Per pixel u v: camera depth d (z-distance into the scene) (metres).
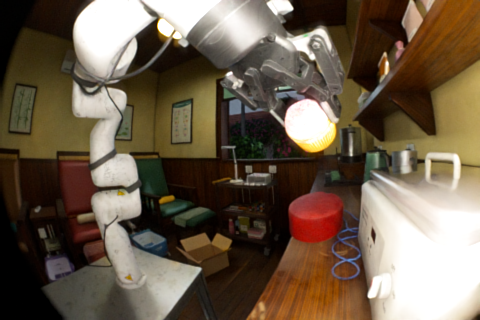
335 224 0.415
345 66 1.844
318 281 0.242
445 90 0.365
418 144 0.620
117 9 0.083
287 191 2.001
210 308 0.437
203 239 1.497
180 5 0.087
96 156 0.300
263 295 0.215
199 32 0.107
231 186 1.698
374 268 0.180
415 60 0.282
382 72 0.697
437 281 0.051
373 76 1.173
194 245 1.382
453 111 0.337
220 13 0.097
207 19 0.098
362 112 0.917
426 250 0.080
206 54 0.128
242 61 0.158
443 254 0.062
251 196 2.139
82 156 1.177
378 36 0.661
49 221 0.417
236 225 1.909
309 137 0.195
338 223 0.425
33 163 0.543
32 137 0.548
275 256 1.540
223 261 1.317
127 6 0.091
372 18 0.540
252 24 0.109
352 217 0.529
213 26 0.103
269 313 0.170
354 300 0.170
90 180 1.173
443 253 0.063
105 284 0.217
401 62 0.320
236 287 1.039
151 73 2.686
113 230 0.297
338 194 0.851
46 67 0.634
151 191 2.013
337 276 0.242
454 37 0.148
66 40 0.844
